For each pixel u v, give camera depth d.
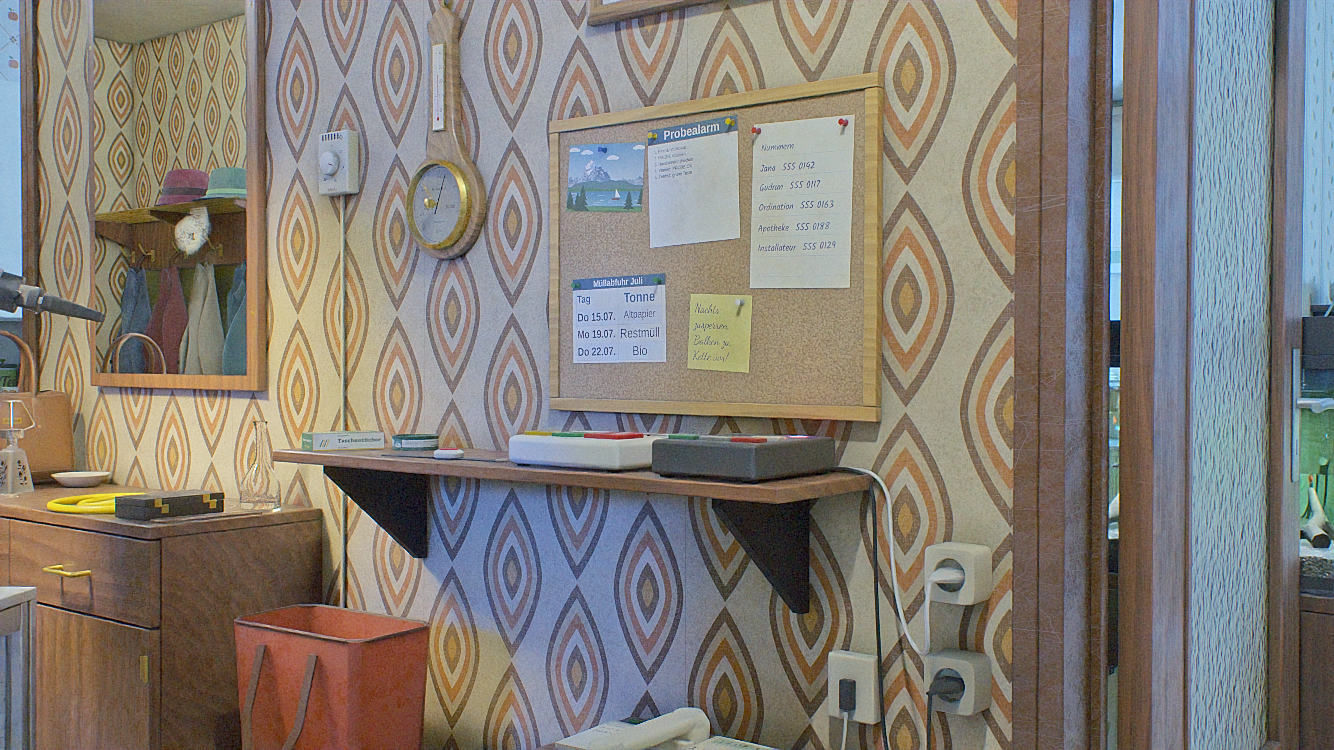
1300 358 2.205
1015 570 1.465
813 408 1.619
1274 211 2.089
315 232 2.260
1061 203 1.428
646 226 1.786
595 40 1.857
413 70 2.098
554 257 1.888
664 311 1.767
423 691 1.892
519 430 1.960
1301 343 2.211
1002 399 1.483
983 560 1.476
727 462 1.474
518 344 1.959
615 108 1.836
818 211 1.615
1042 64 1.442
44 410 2.649
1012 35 1.472
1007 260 1.478
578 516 1.887
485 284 2.001
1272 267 2.092
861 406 1.581
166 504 2.102
